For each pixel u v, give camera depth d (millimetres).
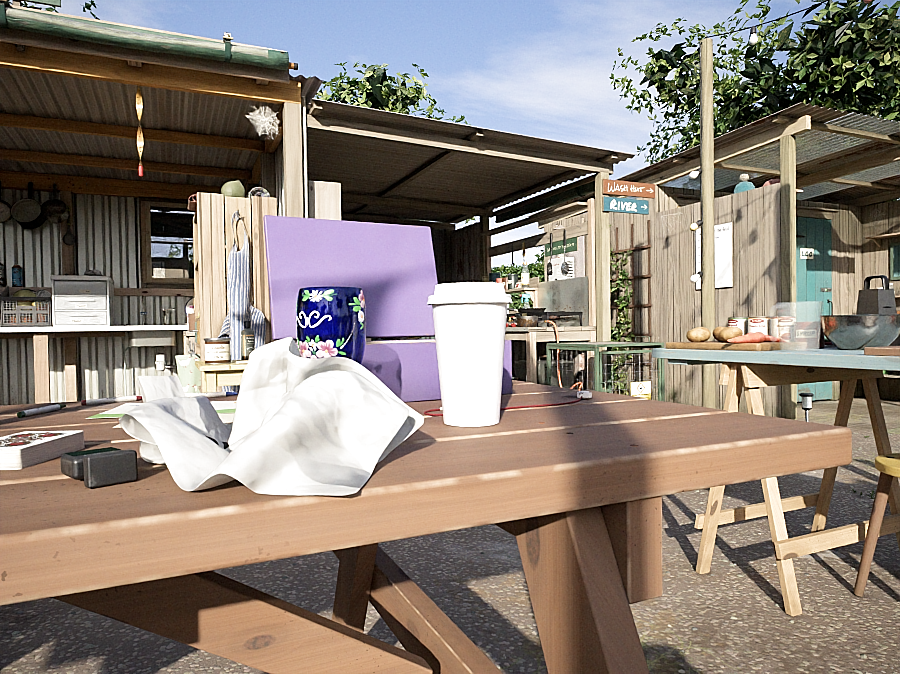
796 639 1623
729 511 2078
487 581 2025
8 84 3320
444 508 424
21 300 4570
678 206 5617
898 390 6394
